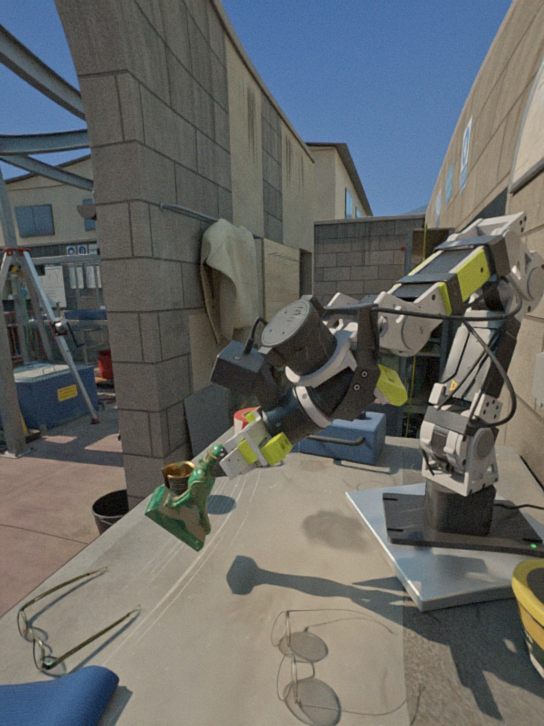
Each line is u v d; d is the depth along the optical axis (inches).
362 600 18.38
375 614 17.52
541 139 35.11
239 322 77.68
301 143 134.13
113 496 79.42
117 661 15.60
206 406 75.18
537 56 43.28
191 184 67.38
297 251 135.27
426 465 22.18
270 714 13.59
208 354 76.25
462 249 18.81
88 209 59.08
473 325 21.13
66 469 112.87
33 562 73.29
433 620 17.07
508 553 20.16
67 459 119.79
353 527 24.19
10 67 124.43
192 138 66.77
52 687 14.81
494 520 22.44
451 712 13.92
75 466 114.83
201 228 71.53
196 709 13.84
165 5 59.37
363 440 31.74
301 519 25.16
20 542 79.34
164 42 58.54
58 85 135.85
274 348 14.12
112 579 20.04
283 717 13.51
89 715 13.57
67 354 149.34
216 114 74.69
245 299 79.43
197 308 71.34
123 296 58.66
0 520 87.38
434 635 16.36
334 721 13.42
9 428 120.91
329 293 229.14
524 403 35.49
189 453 71.07
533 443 32.55
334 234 221.28
